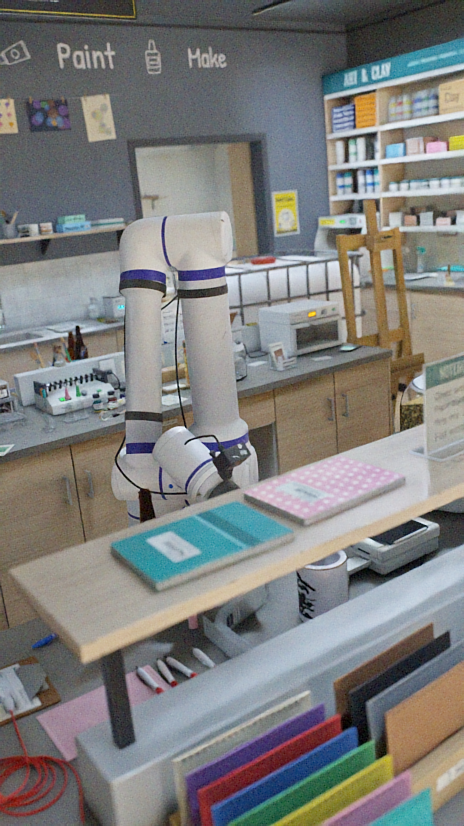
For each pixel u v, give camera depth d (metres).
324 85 6.481
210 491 1.584
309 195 6.678
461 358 1.281
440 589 1.330
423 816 0.847
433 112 5.706
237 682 1.133
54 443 2.789
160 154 10.809
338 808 0.862
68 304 5.572
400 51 6.139
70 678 1.374
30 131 5.219
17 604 2.841
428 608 1.276
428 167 6.149
